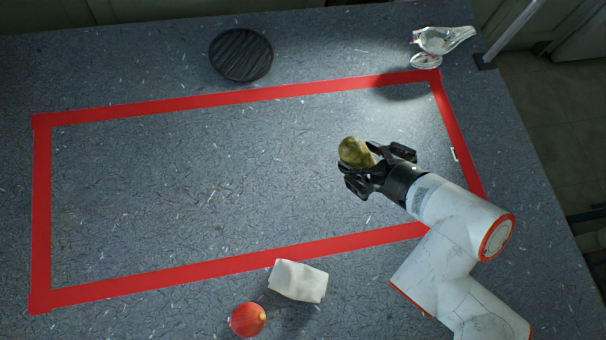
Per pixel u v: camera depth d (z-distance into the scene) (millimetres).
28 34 1048
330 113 1071
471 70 1186
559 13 1858
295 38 1149
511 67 2157
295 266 885
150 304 844
